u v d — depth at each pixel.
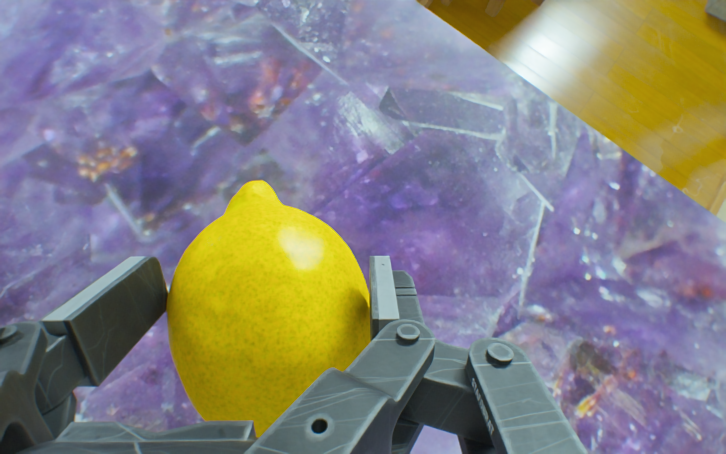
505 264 0.181
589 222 0.190
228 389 0.096
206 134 0.185
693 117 1.116
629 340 0.177
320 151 0.188
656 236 0.191
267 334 0.096
